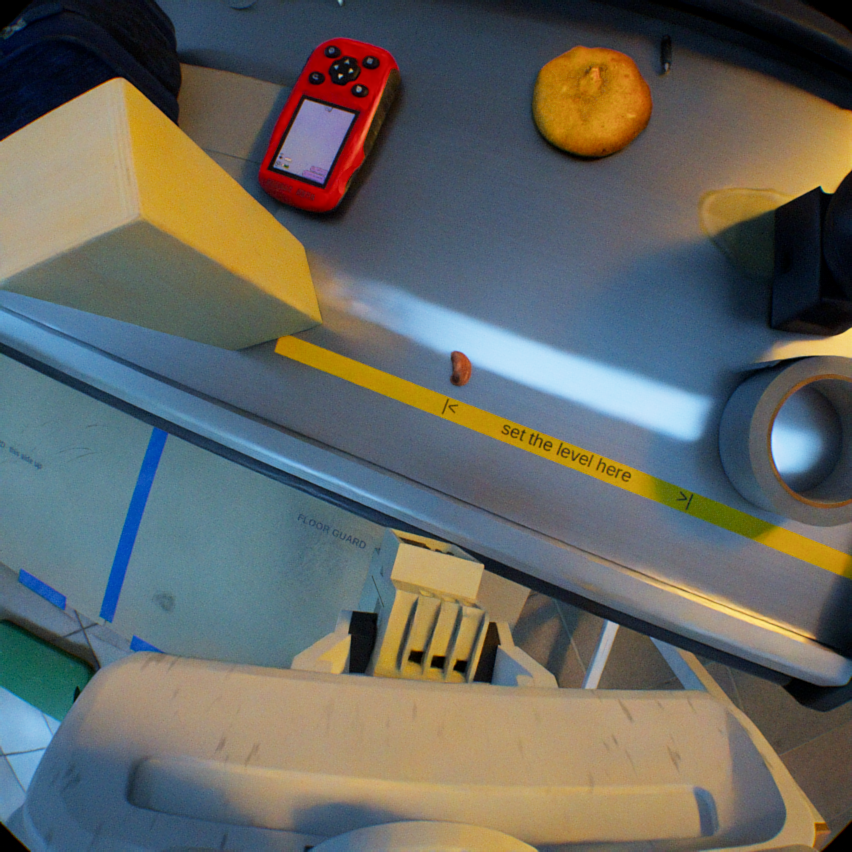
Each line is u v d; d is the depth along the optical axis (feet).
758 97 1.084
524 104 1.162
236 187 0.878
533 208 1.166
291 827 0.331
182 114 1.282
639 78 1.092
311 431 1.250
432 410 1.207
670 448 1.135
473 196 1.184
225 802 0.342
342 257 1.230
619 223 1.140
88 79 0.954
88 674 4.470
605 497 1.157
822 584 1.090
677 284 1.125
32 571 4.618
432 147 1.195
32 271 0.589
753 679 3.717
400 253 1.210
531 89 1.159
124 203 0.562
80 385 1.441
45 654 4.531
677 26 1.105
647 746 0.420
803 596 1.097
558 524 1.173
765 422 0.969
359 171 1.220
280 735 0.403
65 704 4.514
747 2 0.951
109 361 1.249
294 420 1.255
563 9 1.142
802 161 1.075
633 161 1.131
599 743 0.422
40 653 4.540
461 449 1.200
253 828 0.318
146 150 0.595
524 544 1.116
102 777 0.333
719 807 0.354
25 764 4.754
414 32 1.194
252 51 1.254
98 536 4.489
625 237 1.139
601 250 1.147
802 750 3.655
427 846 0.281
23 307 1.366
